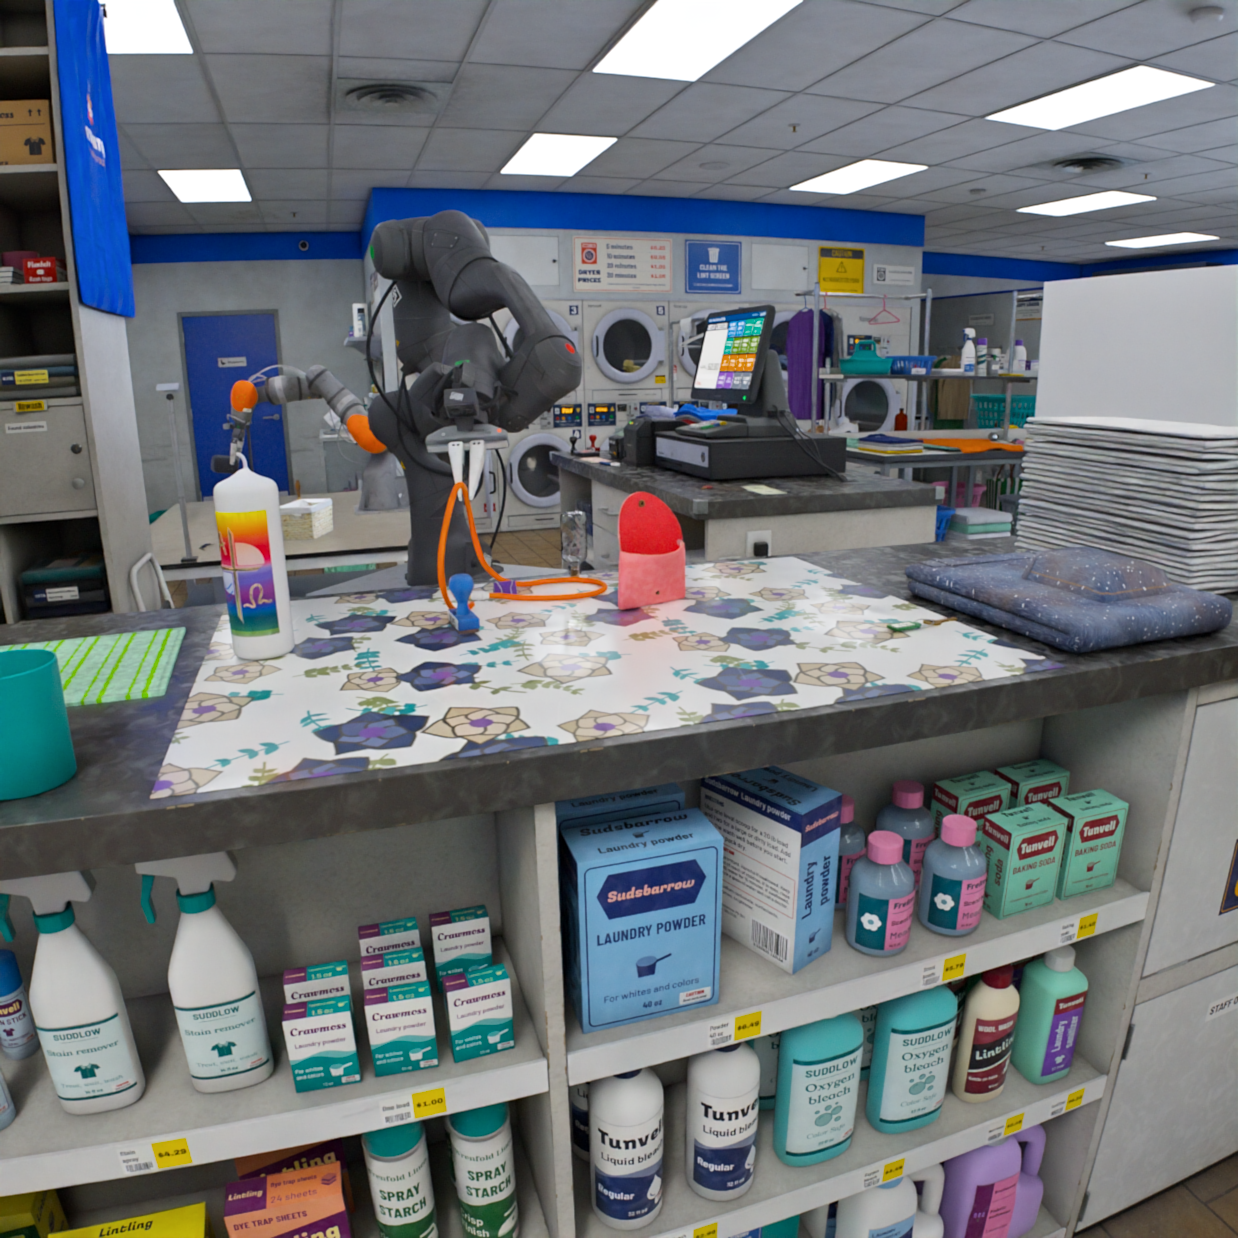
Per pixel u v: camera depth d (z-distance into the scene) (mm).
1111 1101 1184
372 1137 849
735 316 2588
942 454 5098
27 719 654
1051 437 1401
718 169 6465
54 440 2320
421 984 833
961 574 1171
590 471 2974
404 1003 811
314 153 5674
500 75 4287
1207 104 4416
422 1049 829
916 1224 1168
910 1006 1049
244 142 5280
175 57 3735
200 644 1061
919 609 1161
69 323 2755
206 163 5733
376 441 4328
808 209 8009
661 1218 989
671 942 886
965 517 5520
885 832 1002
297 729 798
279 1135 772
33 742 660
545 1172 945
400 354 1669
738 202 7790
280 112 4711
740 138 5604
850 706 836
